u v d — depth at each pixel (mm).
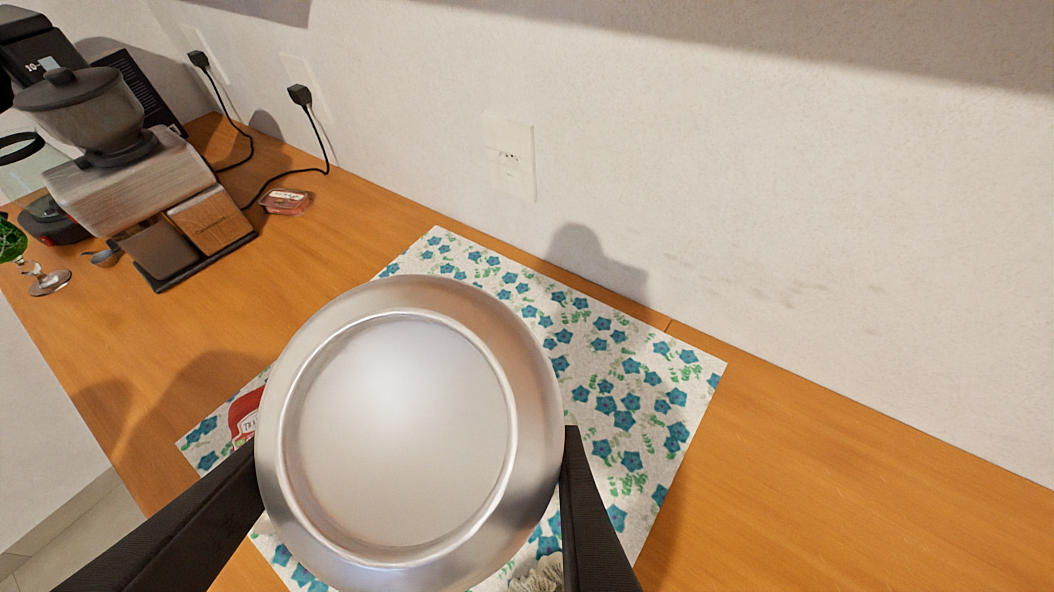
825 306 448
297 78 785
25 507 1231
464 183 699
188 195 674
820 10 297
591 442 491
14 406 1115
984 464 447
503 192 652
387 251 744
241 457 87
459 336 86
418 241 751
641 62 396
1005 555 395
